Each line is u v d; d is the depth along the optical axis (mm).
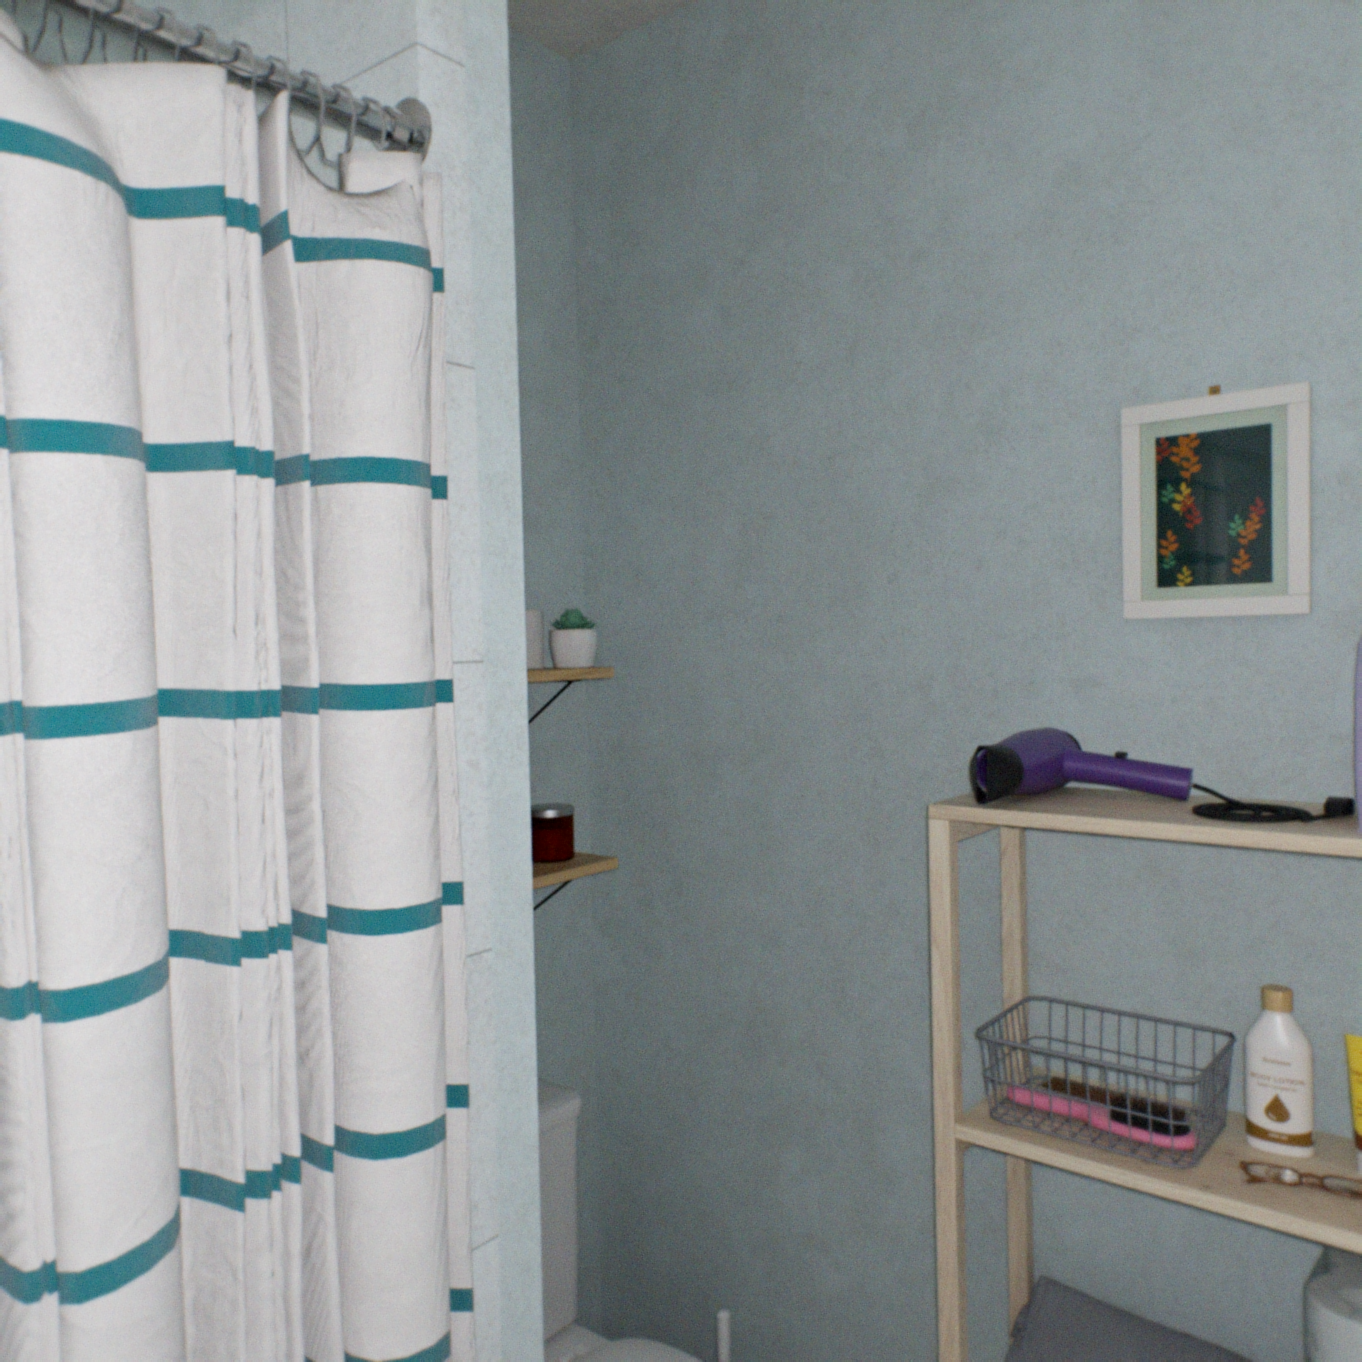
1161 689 1528
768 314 1894
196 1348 770
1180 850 1521
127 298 690
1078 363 1580
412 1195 824
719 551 1976
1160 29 1499
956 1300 1446
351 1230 822
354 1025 818
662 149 2019
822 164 1819
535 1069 1034
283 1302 776
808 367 1849
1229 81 1451
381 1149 815
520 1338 1022
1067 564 1599
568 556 2148
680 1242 2094
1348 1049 1307
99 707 658
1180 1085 1535
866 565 1797
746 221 1914
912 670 1755
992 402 1658
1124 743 1561
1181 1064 1533
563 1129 1862
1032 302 1616
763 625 1924
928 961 1758
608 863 1956
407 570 816
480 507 981
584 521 2172
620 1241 2188
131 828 674
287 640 810
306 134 1027
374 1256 816
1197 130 1476
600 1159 2212
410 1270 823
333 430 812
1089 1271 1623
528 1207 1028
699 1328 2074
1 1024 655
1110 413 1555
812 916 1886
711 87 1948
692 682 2024
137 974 678
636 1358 1728
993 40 1638
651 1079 2122
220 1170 756
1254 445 1434
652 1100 2123
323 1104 803
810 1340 1924
